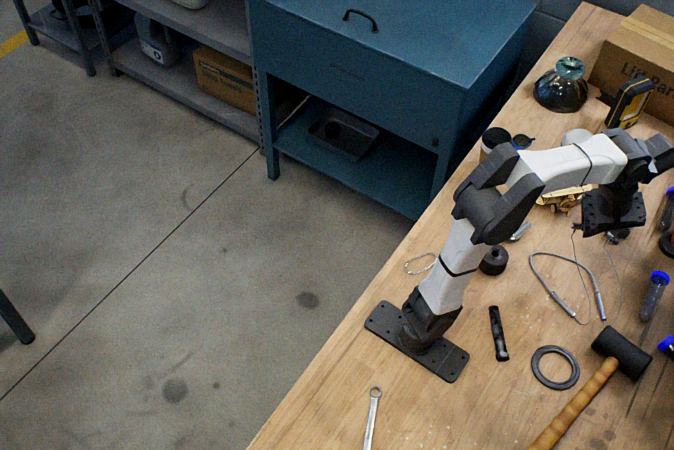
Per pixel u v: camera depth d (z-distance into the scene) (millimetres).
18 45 3176
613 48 1618
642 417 1186
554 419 1159
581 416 1185
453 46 1857
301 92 2860
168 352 2219
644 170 1042
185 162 2737
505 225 958
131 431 2055
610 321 1303
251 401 2120
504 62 1974
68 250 2462
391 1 1981
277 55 2120
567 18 2040
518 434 1164
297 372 2182
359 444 1149
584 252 1402
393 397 1201
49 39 3207
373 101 2004
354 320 1296
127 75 3058
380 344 1265
